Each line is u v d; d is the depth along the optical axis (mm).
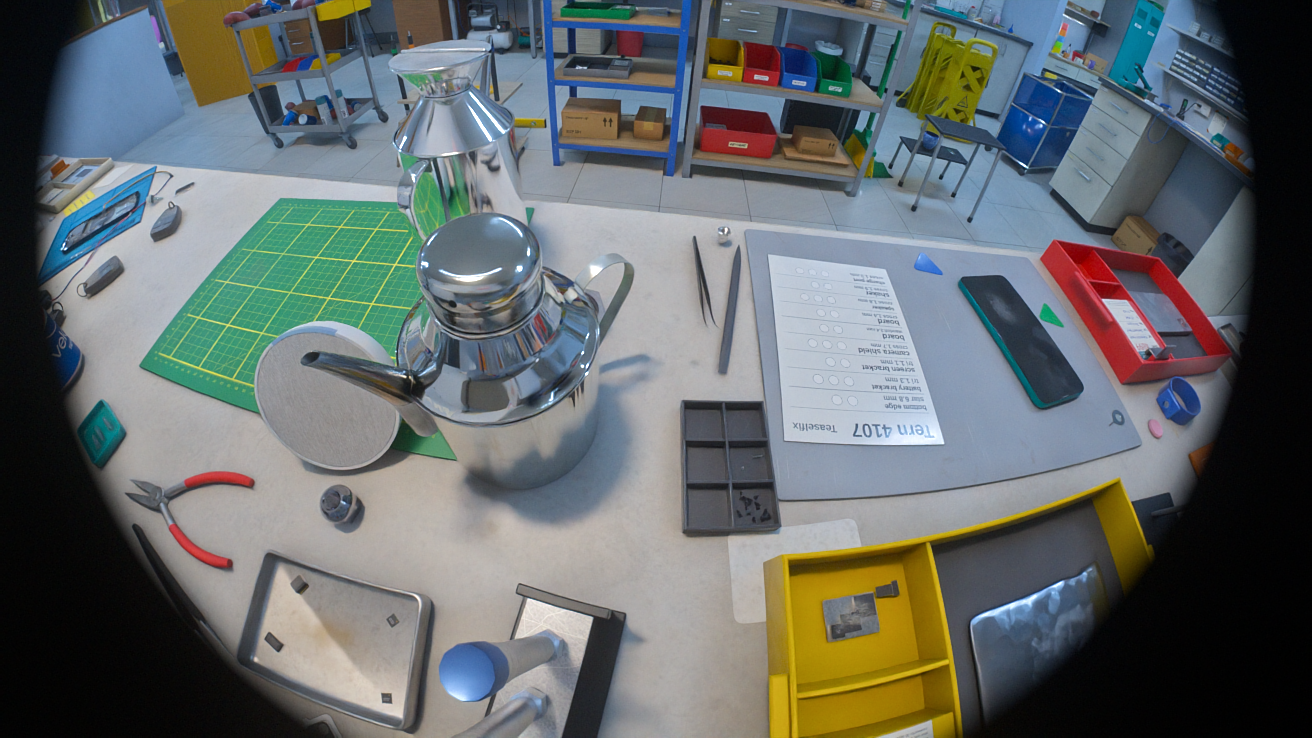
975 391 270
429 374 163
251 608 115
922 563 161
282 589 136
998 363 290
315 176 1836
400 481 208
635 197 1818
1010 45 2837
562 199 1777
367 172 1884
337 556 163
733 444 243
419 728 101
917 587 157
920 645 134
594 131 1932
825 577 176
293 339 190
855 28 3176
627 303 343
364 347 206
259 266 330
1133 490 173
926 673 120
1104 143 1677
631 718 121
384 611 145
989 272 387
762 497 217
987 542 175
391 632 137
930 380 281
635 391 278
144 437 171
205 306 279
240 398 222
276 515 170
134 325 243
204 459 180
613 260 236
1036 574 150
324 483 195
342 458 201
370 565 164
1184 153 1369
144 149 2087
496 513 203
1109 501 161
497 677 53
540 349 173
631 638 155
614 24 1552
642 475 230
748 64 1847
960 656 124
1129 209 1687
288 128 1969
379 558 169
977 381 277
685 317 334
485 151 289
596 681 133
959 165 2359
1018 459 219
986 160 2487
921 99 3009
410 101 1720
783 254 397
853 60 3227
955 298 355
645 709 125
